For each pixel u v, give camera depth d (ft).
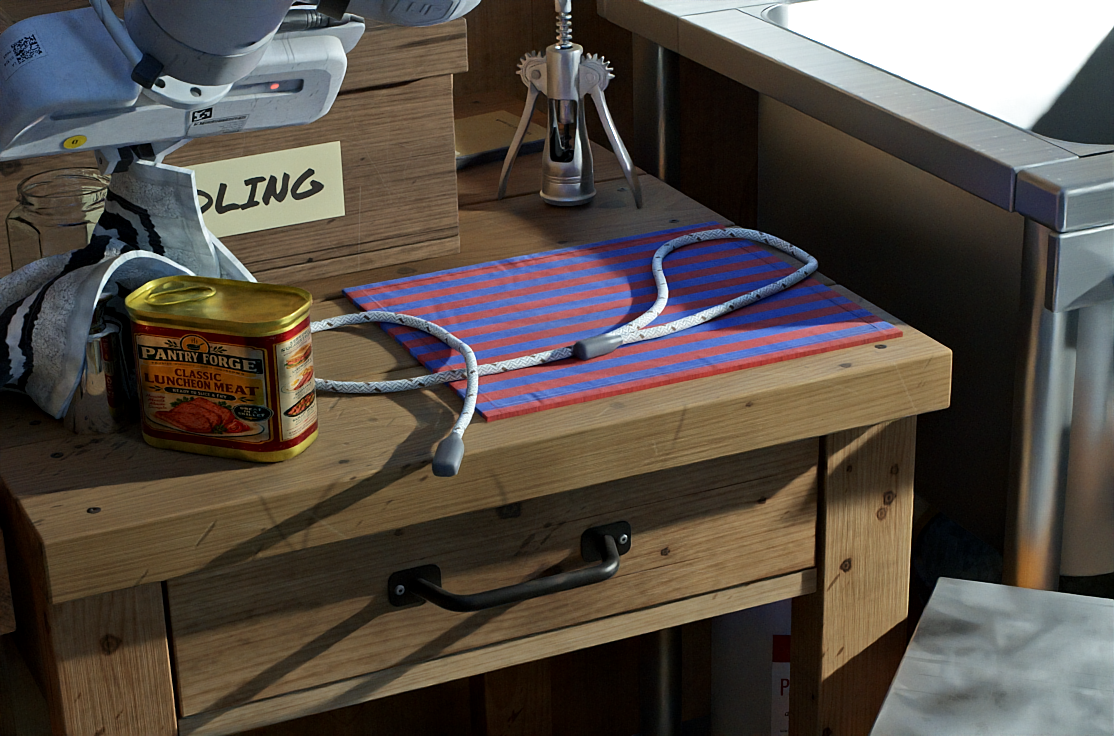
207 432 4.236
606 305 4.813
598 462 4.339
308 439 4.260
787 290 4.839
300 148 4.933
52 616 4.158
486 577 4.473
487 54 6.621
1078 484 5.135
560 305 4.826
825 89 5.314
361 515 4.198
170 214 4.335
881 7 6.094
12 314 4.301
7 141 3.951
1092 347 4.989
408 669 4.499
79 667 4.219
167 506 4.088
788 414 4.455
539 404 4.373
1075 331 4.836
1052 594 4.888
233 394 4.175
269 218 4.972
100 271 4.261
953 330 5.336
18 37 3.879
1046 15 6.294
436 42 4.886
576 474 4.332
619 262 5.039
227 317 4.149
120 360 4.351
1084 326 4.973
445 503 4.253
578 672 7.610
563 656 7.563
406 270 5.096
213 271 4.450
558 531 4.491
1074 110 6.454
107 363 4.328
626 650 7.647
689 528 4.602
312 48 4.073
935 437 5.507
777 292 4.831
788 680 6.648
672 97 6.290
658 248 5.106
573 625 4.603
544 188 5.411
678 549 4.613
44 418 4.469
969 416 5.350
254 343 4.114
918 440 5.582
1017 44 6.297
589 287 4.912
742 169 7.080
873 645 4.891
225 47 3.792
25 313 4.288
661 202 5.420
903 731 4.437
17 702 6.898
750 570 4.700
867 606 4.842
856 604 4.829
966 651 4.694
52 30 3.894
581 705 7.669
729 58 5.705
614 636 4.649
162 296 4.263
